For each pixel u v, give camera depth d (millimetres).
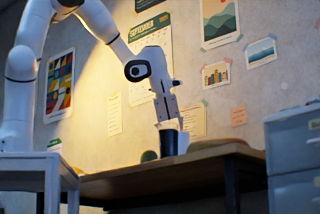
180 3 2292
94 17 1823
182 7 2277
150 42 2375
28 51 1573
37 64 1721
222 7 2102
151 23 2400
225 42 2046
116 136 2397
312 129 1258
